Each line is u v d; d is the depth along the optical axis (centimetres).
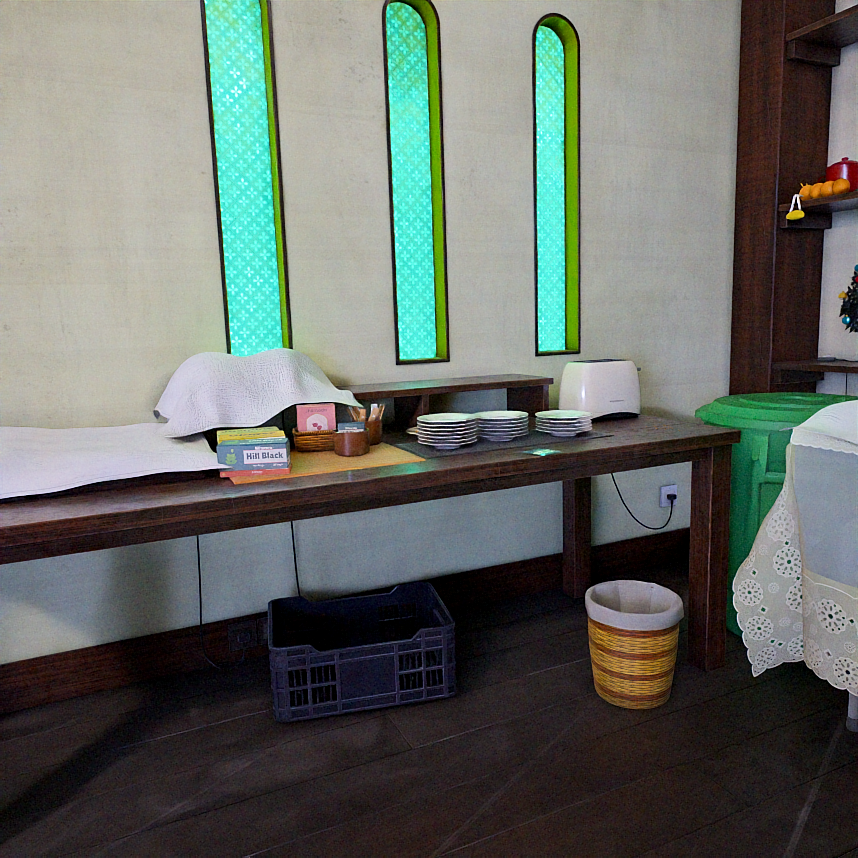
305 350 218.7
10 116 179.3
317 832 145.6
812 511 169.3
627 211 263.2
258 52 209.2
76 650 200.7
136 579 206.2
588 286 260.1
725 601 203.4
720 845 138.2
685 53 265.3
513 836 142.5
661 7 258.2
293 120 208.6
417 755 170.1
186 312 202.8
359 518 233.4
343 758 169.9
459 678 205.9
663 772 160.7
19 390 187.7
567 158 255.7
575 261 257.1
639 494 283.0
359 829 145.9
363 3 212.9
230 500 138.8
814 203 254.3
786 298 275.8
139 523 132.2
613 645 184.0
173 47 192.9
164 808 154.3
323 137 212.9
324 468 160.9
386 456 172.8
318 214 215.1
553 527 267.1
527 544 263.1
